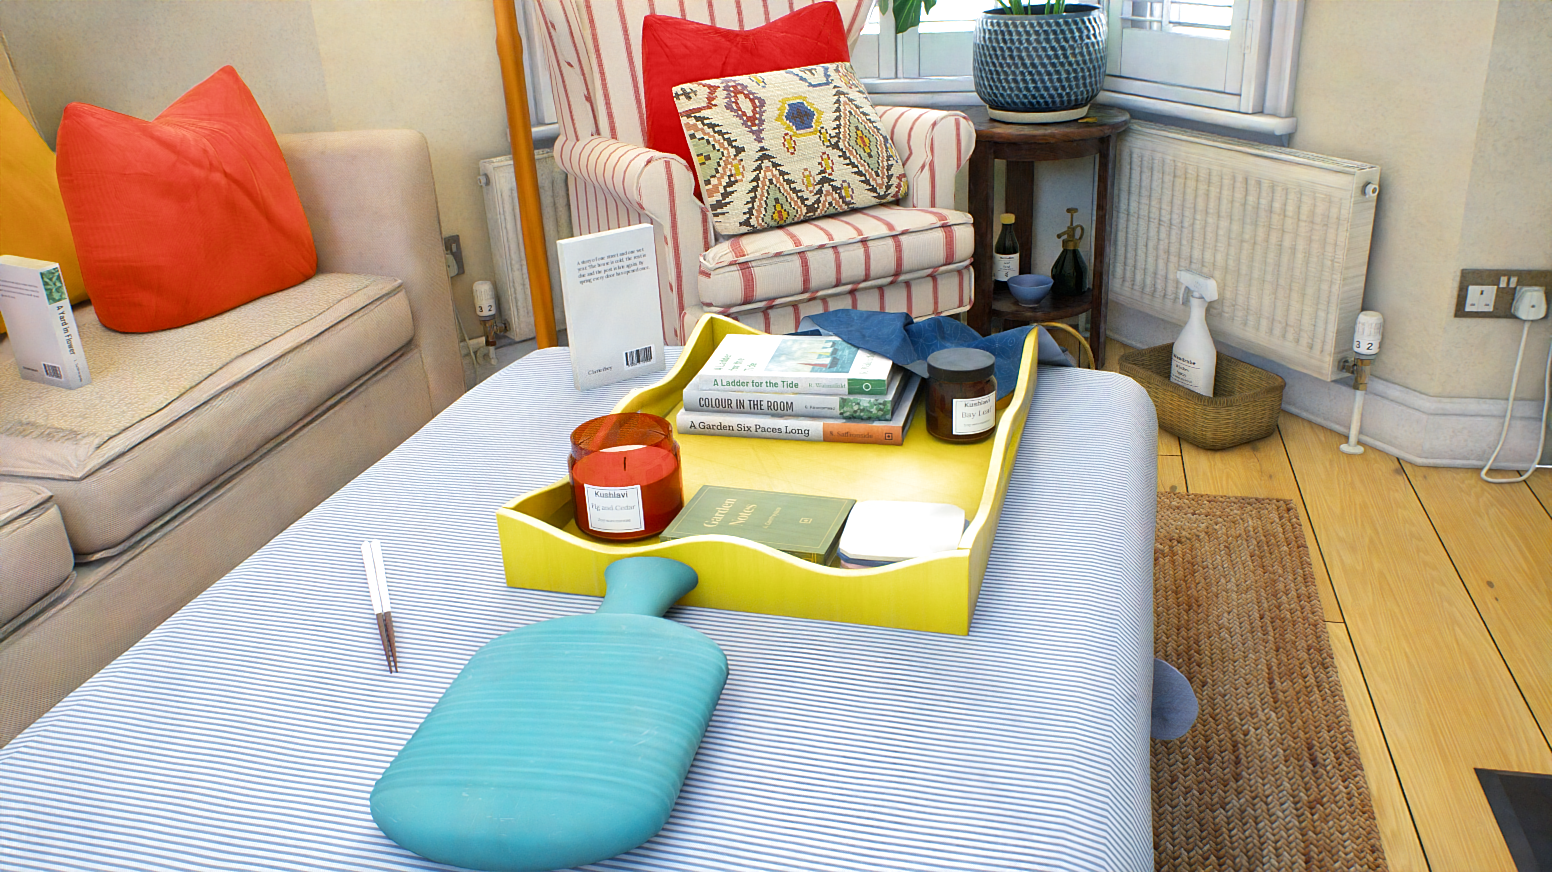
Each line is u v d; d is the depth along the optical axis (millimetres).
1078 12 2502
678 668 876
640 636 915
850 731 882
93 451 1646
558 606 1059
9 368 1883
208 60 2547
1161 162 2645
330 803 838
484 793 766
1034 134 2522
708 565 1024
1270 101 2454
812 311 2312
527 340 2942
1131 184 2735
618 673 872
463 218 2775
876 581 986
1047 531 1136
